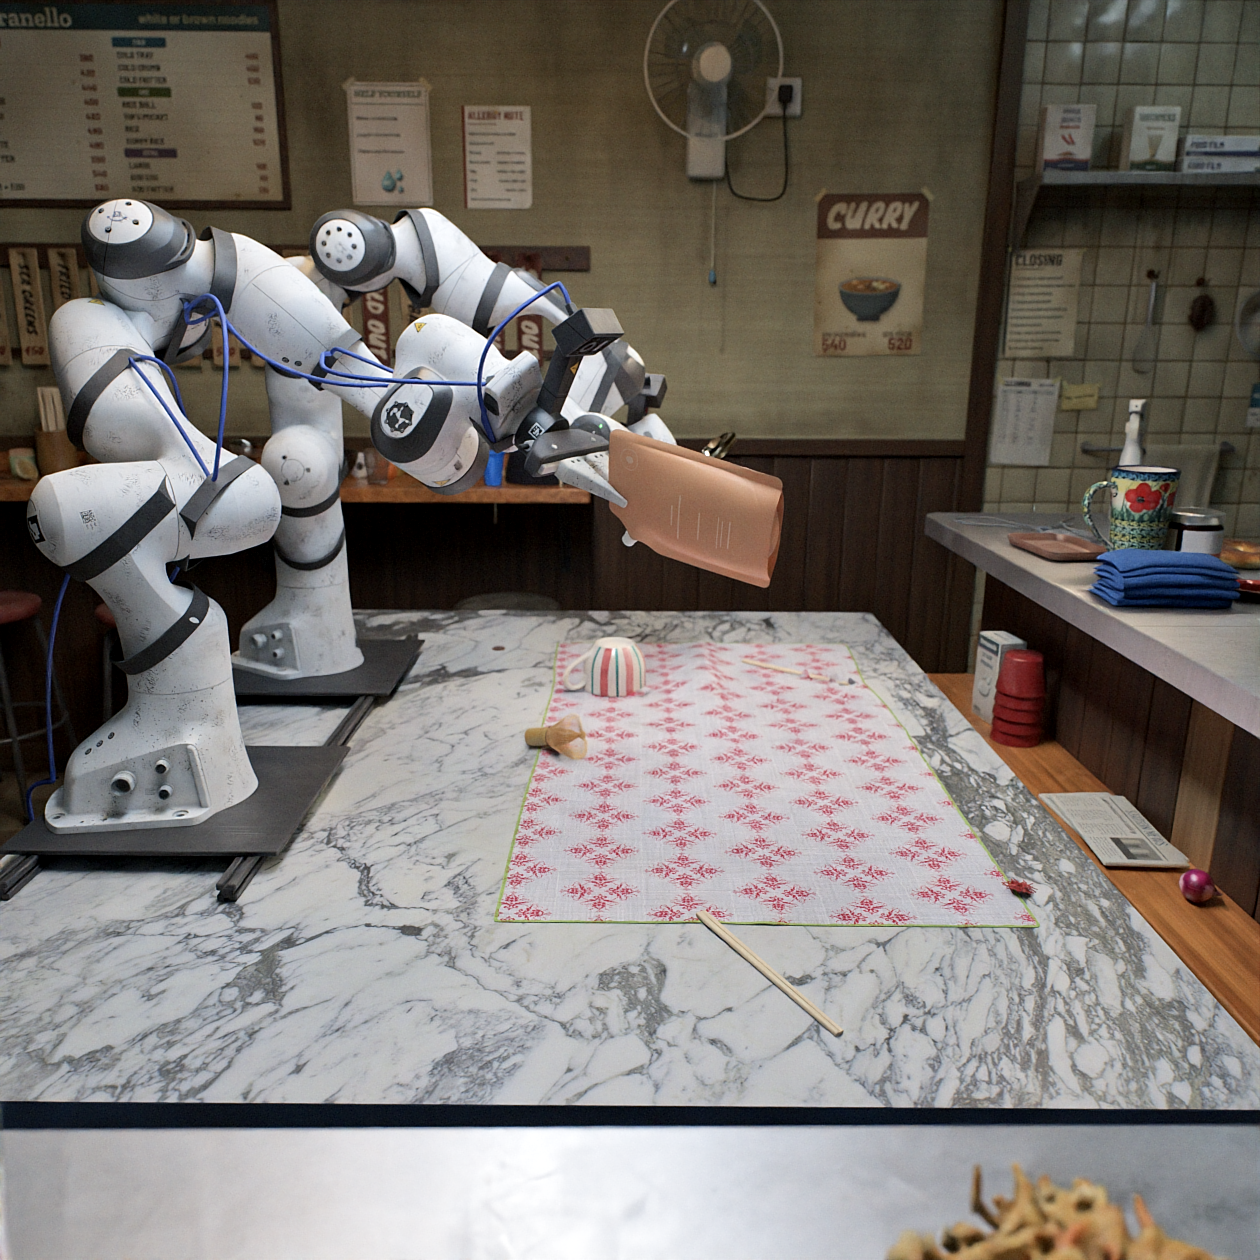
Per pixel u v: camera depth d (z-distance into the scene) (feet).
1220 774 4.137
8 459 9.531
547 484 8.802
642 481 3.614
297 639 5.326
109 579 3.522
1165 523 4.726
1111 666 5.043
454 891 3.447
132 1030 2.742
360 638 6.388
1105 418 9.606
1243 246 9.221
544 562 9.903
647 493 3.625
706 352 9.407
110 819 3.691
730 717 5.043
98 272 3.869
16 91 8.726
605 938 3.179
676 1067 2.614
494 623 6.747
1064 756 5.448
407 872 3.569
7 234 9.069
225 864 3.616
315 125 8.867
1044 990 2.935
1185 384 9.535
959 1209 1.286
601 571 9.933
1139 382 9.522
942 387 9.515
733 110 8.447
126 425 3.706
